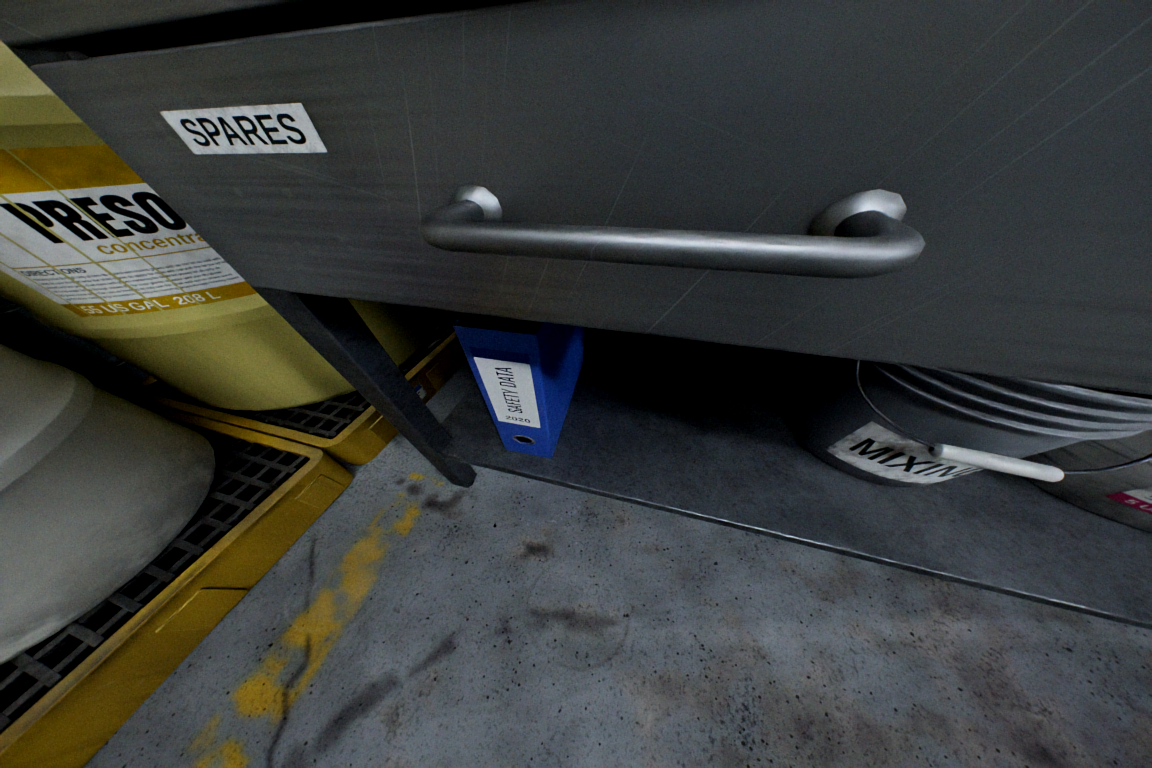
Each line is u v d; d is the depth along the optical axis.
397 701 0.428
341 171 0.121
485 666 0.452
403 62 0.089
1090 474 0.385
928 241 0.090
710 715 0.409
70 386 0.419
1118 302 0.089
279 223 0.152
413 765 0.385
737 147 0.084
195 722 0.418
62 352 0.692
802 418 0.496
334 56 0.092
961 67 0.065
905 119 0.072
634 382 0.623
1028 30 0.059
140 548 0.436
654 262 0.079
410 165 0.112
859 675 0.434
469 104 0.092
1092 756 0.374
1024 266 0.089
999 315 0.100
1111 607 0.327
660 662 0.450
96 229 0.371
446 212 0.099
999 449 0.322
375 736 0.404
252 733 0.409
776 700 0.418
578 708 0.417
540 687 0.434
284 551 0.576
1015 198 0.078
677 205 0.099
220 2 0.089
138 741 0.407
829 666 0.442
